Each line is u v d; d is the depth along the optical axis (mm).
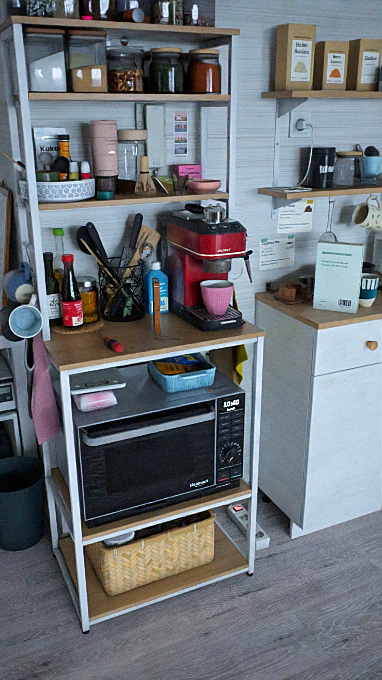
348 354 1973
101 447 1649
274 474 2275
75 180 1603
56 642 1803
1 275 2180
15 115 1631
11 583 2030
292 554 2158
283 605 1935
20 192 1626
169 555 1939
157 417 1694
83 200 1627
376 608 1921
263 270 2183
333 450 2088
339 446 2094
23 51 1424
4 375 2281
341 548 2187
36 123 1703
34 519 2161
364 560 2128
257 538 2176
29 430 2329
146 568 1914
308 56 1874
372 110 2161
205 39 1722
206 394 1778
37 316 1673
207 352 2195
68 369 1525
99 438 1590
